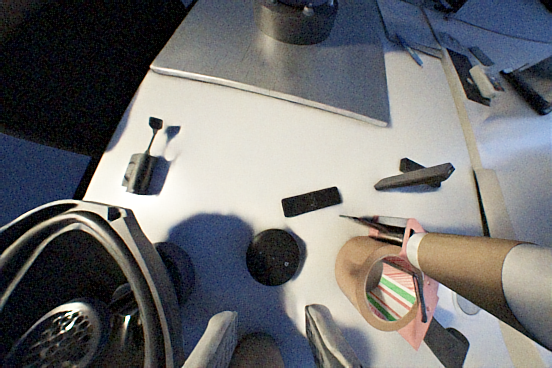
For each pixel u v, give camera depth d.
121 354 0.092
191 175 0.189
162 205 0.175
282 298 0.163
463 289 0.076
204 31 0.241
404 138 0.244
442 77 0.311
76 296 0.095
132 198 0.173
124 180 0.165
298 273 0.172
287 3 0.209
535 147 0.281
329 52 0.258
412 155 0.236
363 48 0.274
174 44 0.226
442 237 0.103
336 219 0.194
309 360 0.147
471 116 0.277
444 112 0.277
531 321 0.053
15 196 0.532
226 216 0.181
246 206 0.187
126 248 0.092
